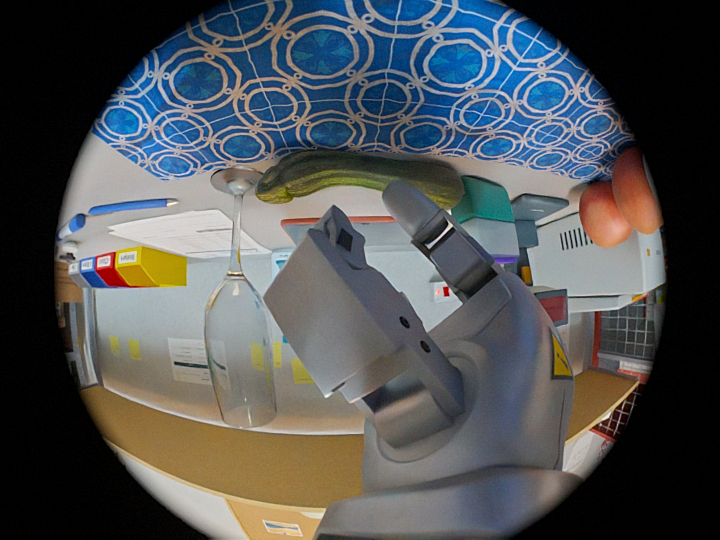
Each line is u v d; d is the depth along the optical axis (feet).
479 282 0.352
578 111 0.261
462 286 0.341
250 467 1.159
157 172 0.432
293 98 0.325
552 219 1.067
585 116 0.264
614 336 2.088
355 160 0.485
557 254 1.058
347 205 0.894
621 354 1.559
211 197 0.673
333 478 1.141
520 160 0.520
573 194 0.693
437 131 0.438
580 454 1.892
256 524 1.597
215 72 0.221
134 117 0.226
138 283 1.283
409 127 0.429
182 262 1.539
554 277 1.091
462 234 0.369
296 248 0.180
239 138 0.406
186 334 1.885
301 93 0.315
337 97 0.336
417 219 0.382
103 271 1.115
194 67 0.193
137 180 0.438
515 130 0.393
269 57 0.224
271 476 1.101
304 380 1.907
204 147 0.402
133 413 1.347
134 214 0.636
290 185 0.452
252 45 0.193
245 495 0.859
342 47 0.226
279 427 1.846
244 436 1.563
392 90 0.322
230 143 0.414
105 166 0.310
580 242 0.872
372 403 0.187
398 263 2.050
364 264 0.203
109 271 1.187
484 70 0.248
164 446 1.079
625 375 1.228
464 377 0.171
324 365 0.172
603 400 1.138
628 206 0.311
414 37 0.205
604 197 0.463
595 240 0.553
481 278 0.345
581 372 1.871
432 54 0.235
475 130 0.420
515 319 0.179
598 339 1.985
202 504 1.600
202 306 1.924
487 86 0.283
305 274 0.176
